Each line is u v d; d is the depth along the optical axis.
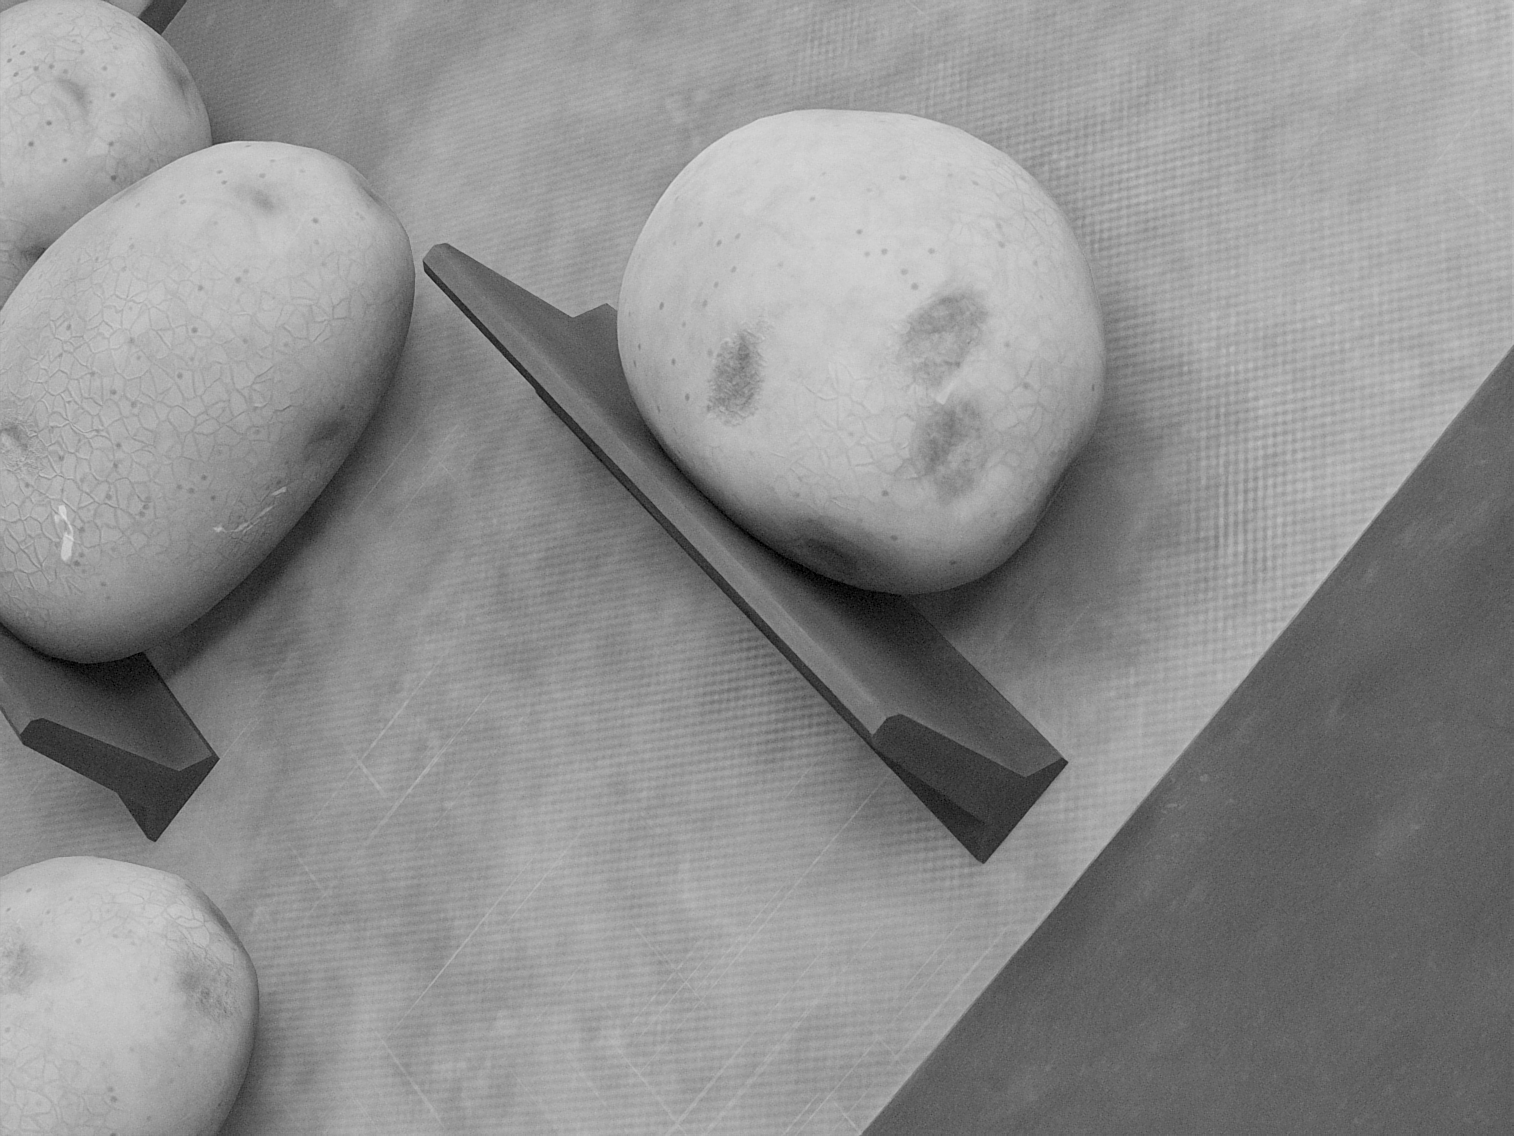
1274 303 0.529
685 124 0.617
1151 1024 0.467
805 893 0.542
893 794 0.538
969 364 0.499
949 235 0.504
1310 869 0.458
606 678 0.581
